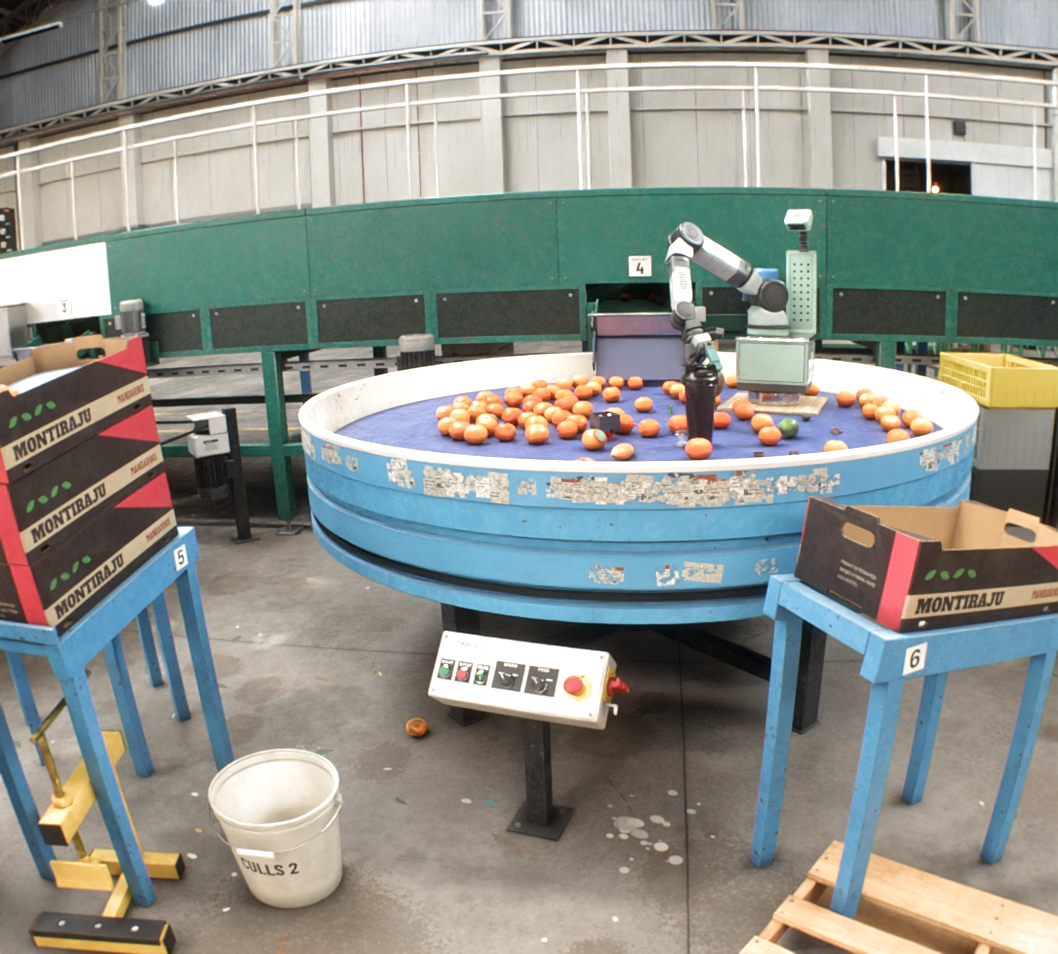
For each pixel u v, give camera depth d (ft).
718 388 7.868
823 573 4.723
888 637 4.039
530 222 11.811
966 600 4.257
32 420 4.274
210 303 12.805
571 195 11.624
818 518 4.791
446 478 5.584
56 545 4.517
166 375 13.550
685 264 8.383
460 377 10.989
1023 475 9.805
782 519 5.279
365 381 9.681
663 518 5.229
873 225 11.120
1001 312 11.154
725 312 11.784
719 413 8.030
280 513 13.609
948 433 5.828
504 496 5.419
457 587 5.850
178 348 13.106
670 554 5.305
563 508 5.314
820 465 5.232
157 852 5.465
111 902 4.895
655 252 11.684
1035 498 9.856
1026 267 10.902
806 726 7.297
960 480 6.270
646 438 7.760
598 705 5.261
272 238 12.383
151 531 5.587
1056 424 11.032
